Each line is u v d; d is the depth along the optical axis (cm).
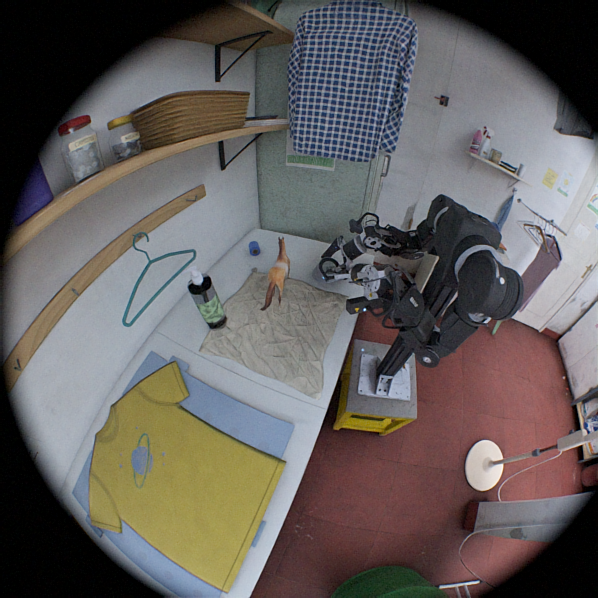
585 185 69.9
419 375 146.5
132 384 44.0
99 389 37.9
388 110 39.3
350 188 78.3
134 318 44.9
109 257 35.0
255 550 25.2
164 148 23.4
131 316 47.9
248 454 38.9
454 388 139.9
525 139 78.6
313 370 55.2
